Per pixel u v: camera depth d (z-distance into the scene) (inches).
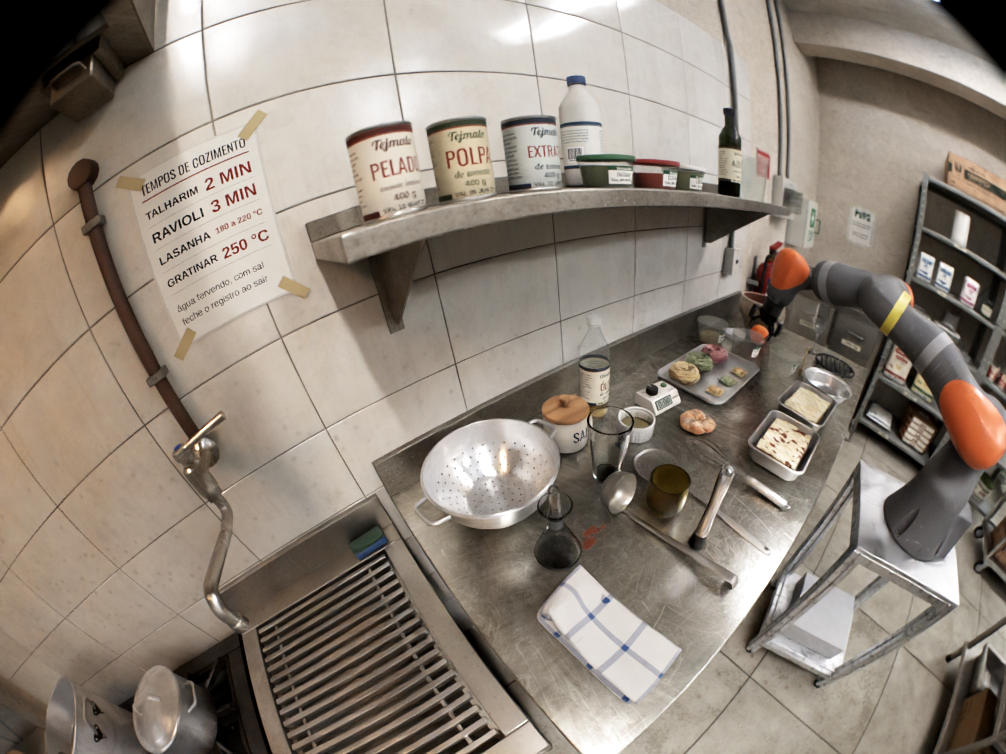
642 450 31.30
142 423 14.41
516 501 27.83
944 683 25.23
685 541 24.04
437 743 20.79
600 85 19.21
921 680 28.64
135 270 9.94
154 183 7.84
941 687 25.13
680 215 34.33
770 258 49.05
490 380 31.90
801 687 38.08
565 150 19.57
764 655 43.86
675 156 28.46
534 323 31.34
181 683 16.54
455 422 30.93
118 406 12.61
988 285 25.77
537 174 14.34
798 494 25.18
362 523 30.17
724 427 32.33
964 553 40.23
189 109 6.32
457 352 28.21
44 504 9.16
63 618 11.20
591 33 14.88
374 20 8.46
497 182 20.95
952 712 17.79
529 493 28.17
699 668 17.48
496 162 20.32
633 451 31.33
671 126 25.53
